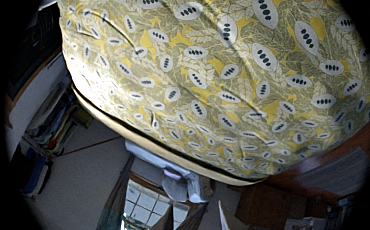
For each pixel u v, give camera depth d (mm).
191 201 2713
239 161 885
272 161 808
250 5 289
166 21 402
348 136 450
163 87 610
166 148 1072
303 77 364
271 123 553
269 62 373
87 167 2573
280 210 2629
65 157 2492
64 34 603
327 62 299
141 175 2829
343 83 313
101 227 2043
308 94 393
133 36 482
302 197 3008
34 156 1682
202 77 515
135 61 572
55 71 1744
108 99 854
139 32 461
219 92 539
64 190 2195
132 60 573
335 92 342
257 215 2491
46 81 1630
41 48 1261
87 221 2086
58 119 1994
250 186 2945
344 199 2352
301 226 2971
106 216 2189
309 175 2201
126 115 933
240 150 798
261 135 630
